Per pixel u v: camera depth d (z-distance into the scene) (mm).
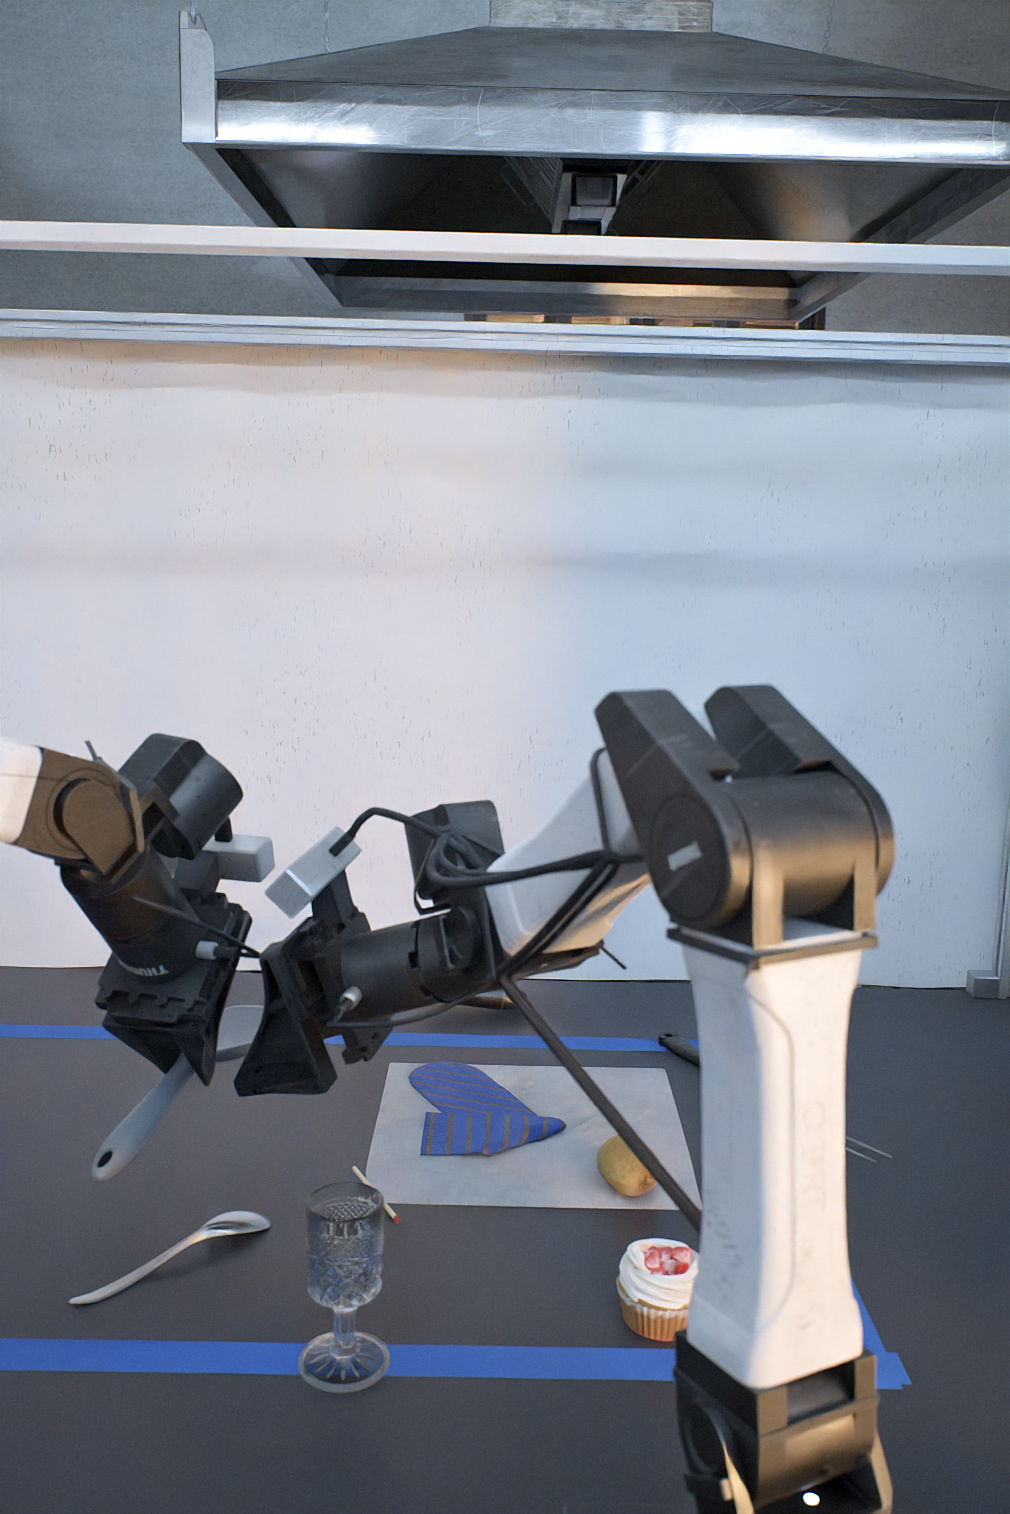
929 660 1563
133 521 1537
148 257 5302
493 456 1520
